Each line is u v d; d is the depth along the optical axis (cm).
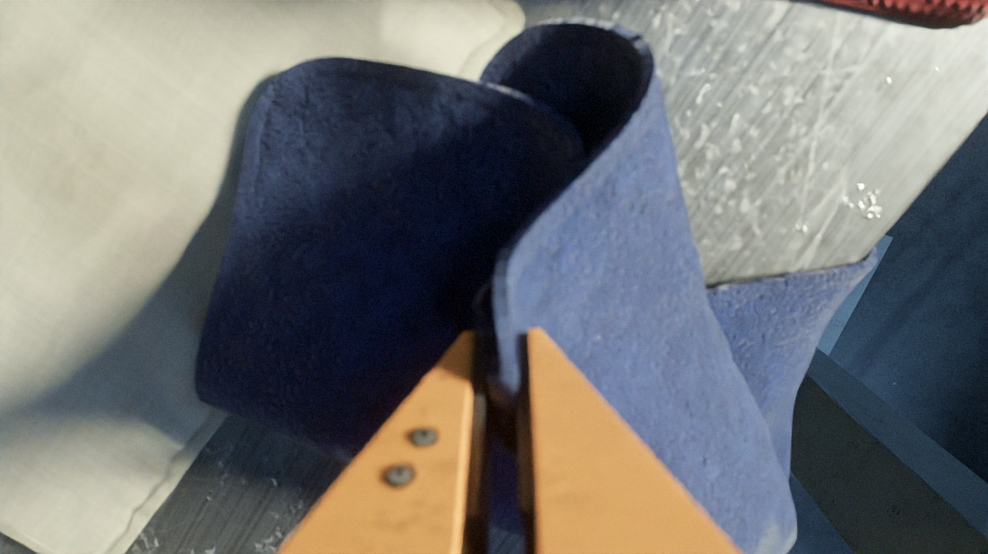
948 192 104.2
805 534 125.5
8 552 17.2
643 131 9.6
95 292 14.7
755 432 13.3
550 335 10.6
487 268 12.3
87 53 13.1
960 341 112.5
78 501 16.5
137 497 16.5
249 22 12.9
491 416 9.5
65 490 16.4
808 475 66.8
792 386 16.0
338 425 12.4
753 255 14.6
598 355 11.4
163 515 16.8
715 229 14.4
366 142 12.4
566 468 7.0
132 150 13.7
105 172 13.8
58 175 13.9
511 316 8.9
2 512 16.6
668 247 11.1
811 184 14.1
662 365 12.2
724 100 13.5
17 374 15.4
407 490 6.9
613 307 11.1
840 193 14.1
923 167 13.9
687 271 11.7
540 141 11.1
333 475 16.4
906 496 53.9
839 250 14.5
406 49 12.5
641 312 11.5
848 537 58.8
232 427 16.0
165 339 15.1
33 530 16.8
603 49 10.6
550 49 11.0
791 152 13.8
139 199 14.0
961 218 105.5
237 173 13.8
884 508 55.8
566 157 10.8
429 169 11.9
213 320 13.2
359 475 7.1
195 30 12.9
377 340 12.3
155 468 16.2
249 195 13.5
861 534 57.4
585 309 10.8
